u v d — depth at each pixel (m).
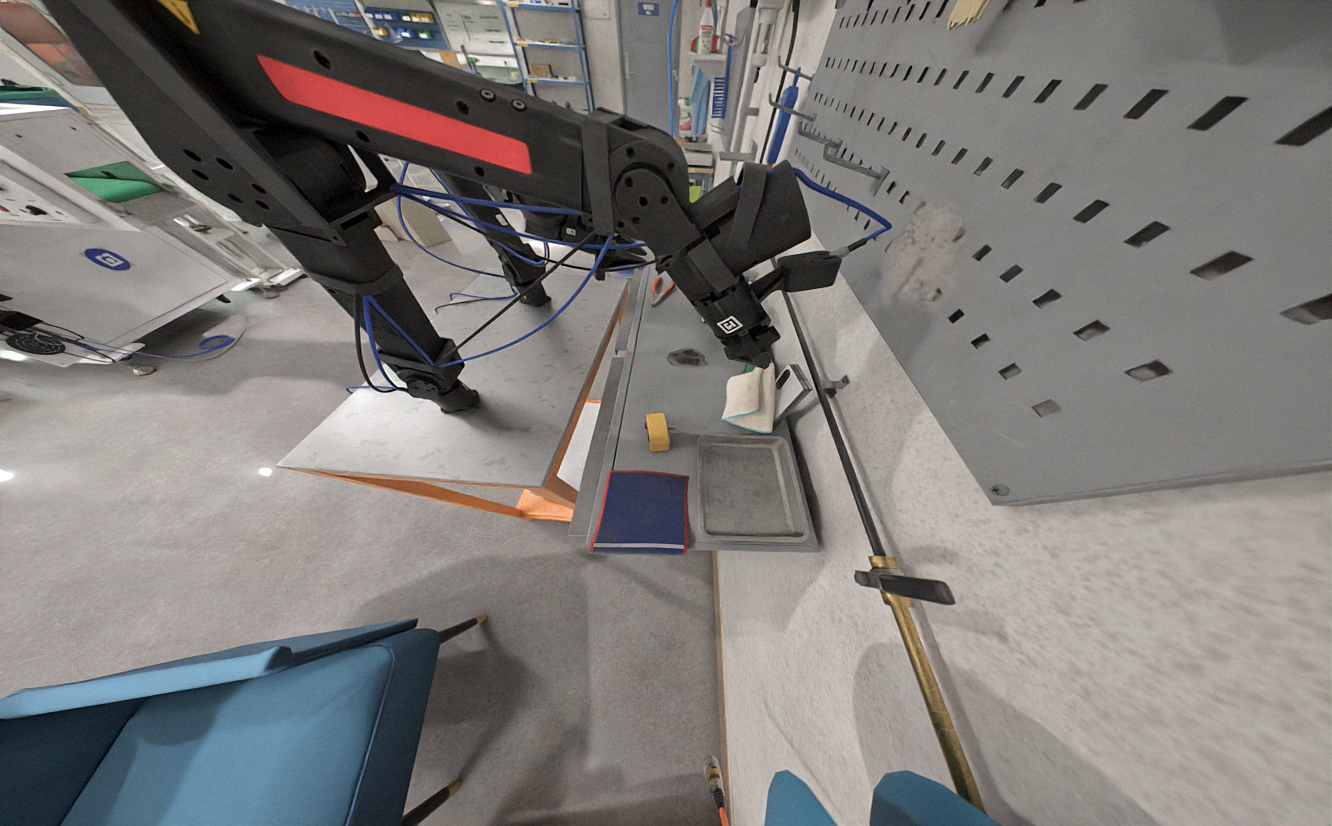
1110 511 0.148
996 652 0.193
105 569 1.041
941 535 0.236
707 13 1.444
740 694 0.719
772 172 0.188
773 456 0.470
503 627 0.992
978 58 0.211
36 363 1.608
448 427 0.471
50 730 0.493
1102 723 0.146
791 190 0.184
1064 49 0.163
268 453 1.343
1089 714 0.151
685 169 0.182
